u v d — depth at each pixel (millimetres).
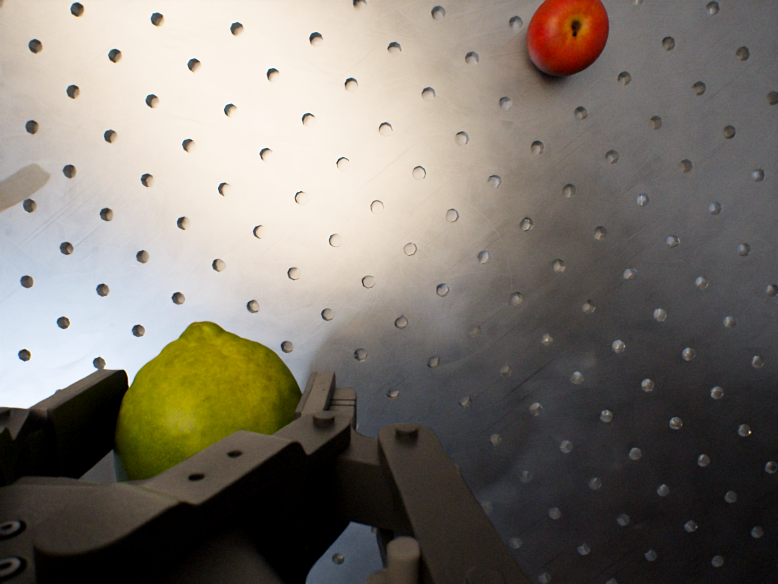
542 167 490
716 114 488
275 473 91
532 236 498
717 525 537
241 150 483
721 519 537
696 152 492
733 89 486
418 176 501
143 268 494
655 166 493
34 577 66
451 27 474
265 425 142
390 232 495
